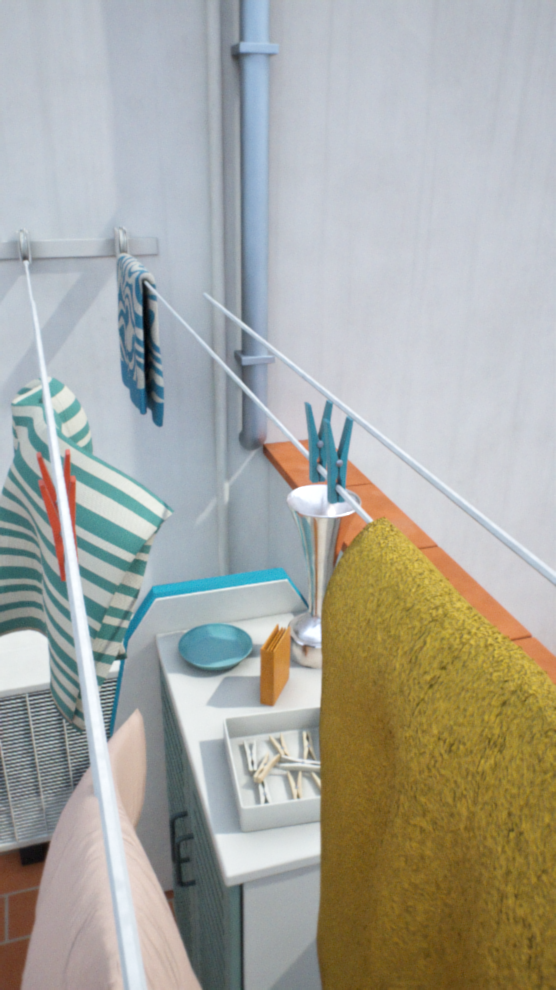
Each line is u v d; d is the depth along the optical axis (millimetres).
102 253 1868
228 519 2220
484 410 2382
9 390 1941
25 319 1884
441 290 2178
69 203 1810
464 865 431
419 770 448
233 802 1205
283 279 2032
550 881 359
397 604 496
